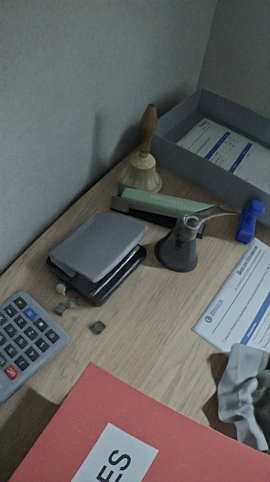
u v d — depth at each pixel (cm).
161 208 47.2
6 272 42.2
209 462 24.3
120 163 57.5
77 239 41.3
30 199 41.9
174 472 23.7
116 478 23.0
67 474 22.7
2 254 42.3
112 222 41.6
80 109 40.6
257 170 60.4
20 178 37.5
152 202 47.2
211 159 60.5
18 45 25.5
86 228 43.3
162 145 54.2
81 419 25.8
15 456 28.7
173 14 45.9
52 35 28.3
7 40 24.0
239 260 47.4
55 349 35.6
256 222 52.5
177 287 43.7
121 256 37.2
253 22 56.3
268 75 63.6
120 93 47.1
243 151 63.6
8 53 25.1
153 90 56.6
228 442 25.5
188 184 56.0
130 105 52.3
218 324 40.9
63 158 43.7
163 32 46.9
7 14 22.1
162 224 49.5
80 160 48.1
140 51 44.7
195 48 62.1
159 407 27.2
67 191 49.8
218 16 59.5
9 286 41.0
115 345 38.0
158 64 52.2
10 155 33.7
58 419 25.6
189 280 44.5
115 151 57.2
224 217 52.3
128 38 39.9
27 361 34.0
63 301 40.7
